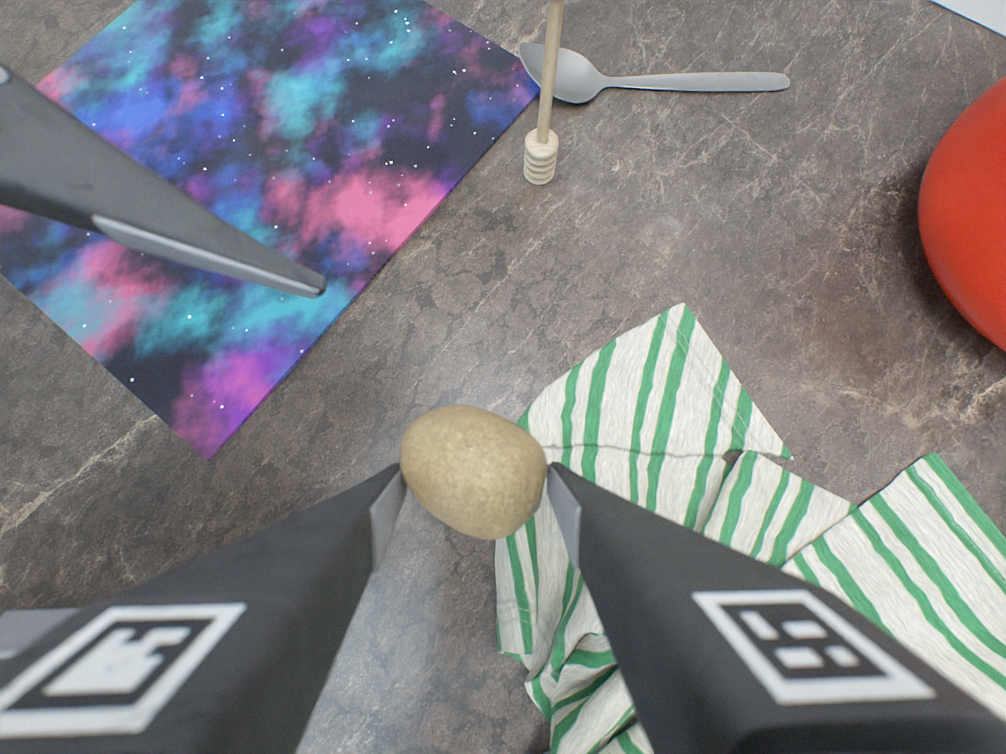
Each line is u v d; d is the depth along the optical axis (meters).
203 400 0.232
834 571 0.205
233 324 0.242
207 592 0.060
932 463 0.217
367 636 0.208
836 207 0.253
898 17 0.282
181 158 0.267
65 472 0.228
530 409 0.228
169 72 0.281
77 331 0.243
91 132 0.080
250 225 0.255
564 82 0.274
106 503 0.224
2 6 0.301
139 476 0.227
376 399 0.233
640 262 0.248
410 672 0.204
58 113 0.077
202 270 0.249
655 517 0.092
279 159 0.265
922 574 0.204
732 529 0.196
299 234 0.253
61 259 0.253
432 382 0.235
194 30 0.289
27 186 0.075
